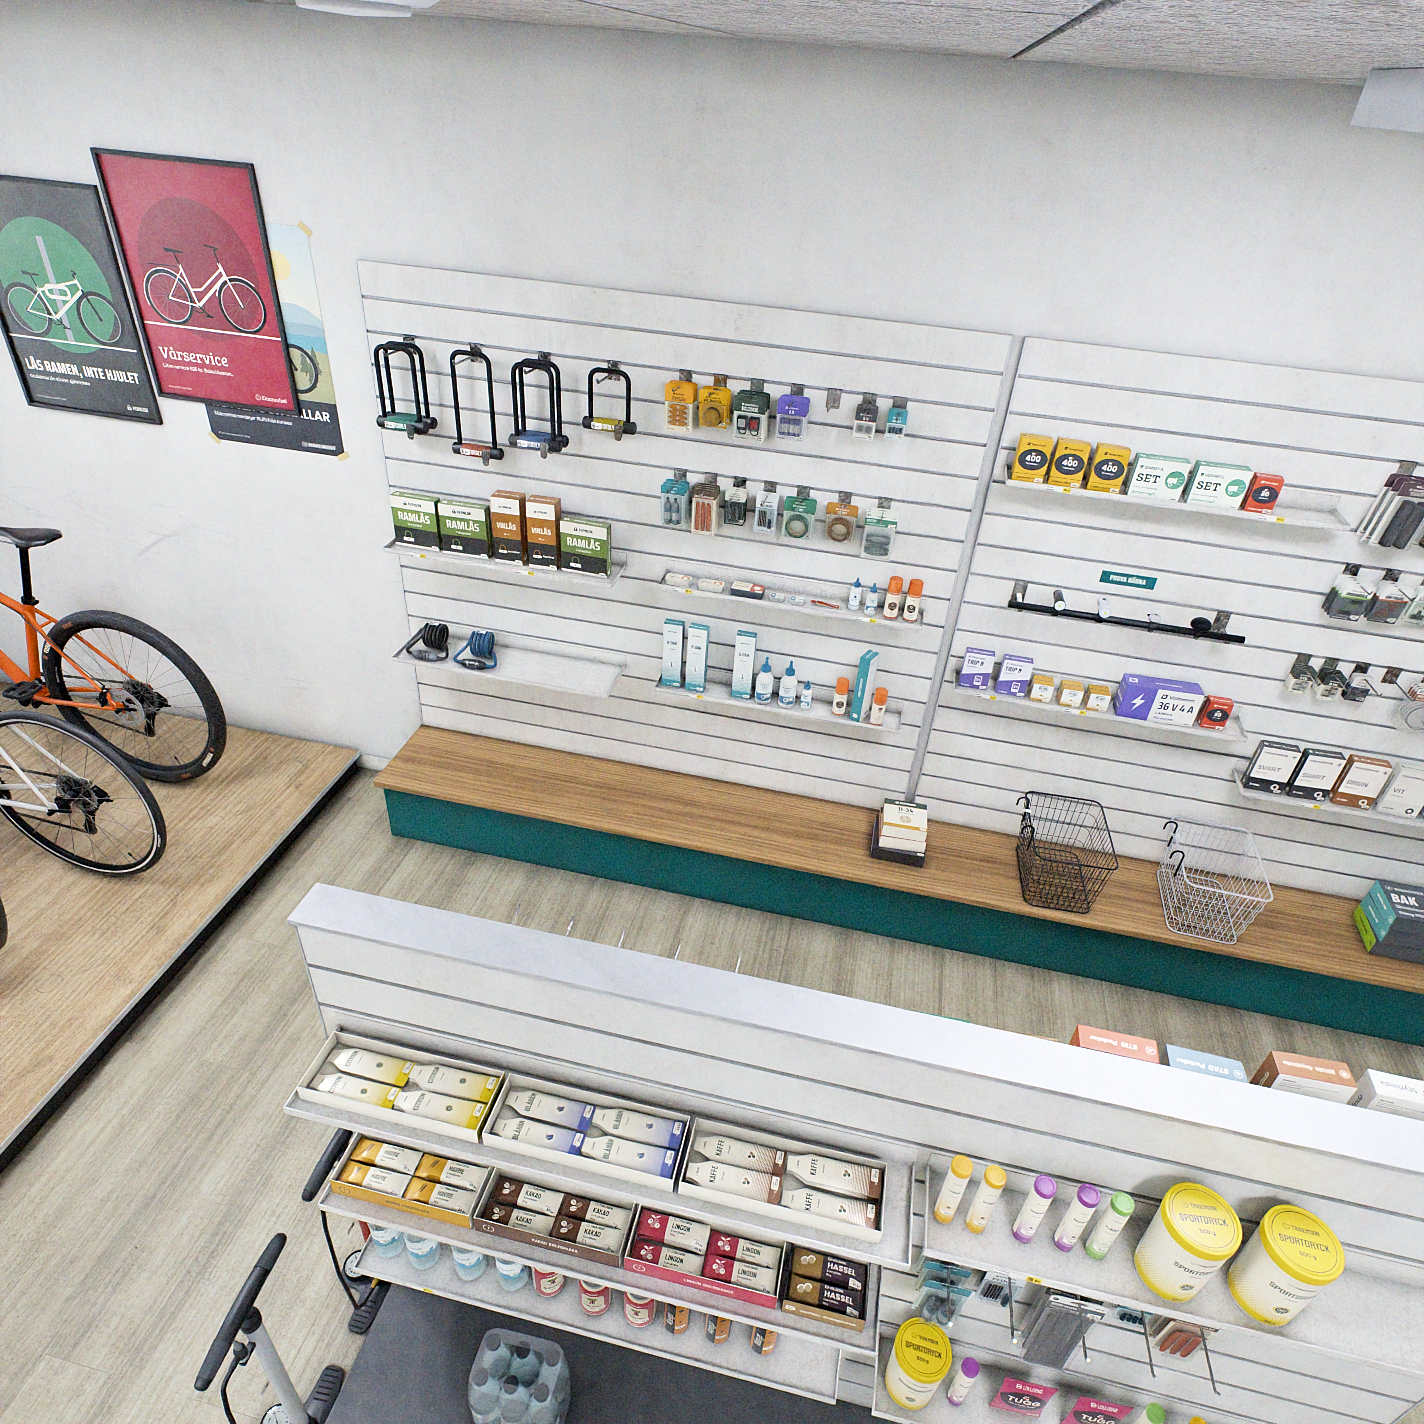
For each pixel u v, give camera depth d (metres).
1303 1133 1.322
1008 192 2.354
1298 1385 1.659
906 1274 1.736
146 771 3.646
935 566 2.925
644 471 2.956
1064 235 2.379
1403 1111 1.399
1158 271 2.379
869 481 2.820
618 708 3.502
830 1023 1.423
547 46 2.390
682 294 2.655
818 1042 1.415
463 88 2.484
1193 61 1.548
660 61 2.357
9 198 2.916
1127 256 2.376
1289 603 2.755
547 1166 1.495
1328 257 2.288
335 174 2.674
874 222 2.454
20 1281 2.286
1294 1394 1.678
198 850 3.379
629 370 2.788
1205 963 3.141
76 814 3.490
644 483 2.978
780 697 3.225
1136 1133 1.375
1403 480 2.437
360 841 3.614
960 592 2.976
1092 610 2.896
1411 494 2.416
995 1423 1.774
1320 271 2.307
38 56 2.668
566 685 3.261
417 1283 1.908
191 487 3.381
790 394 2.725
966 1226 1.457
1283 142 2.184
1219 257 2.335
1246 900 3.078
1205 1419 1.791
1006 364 2.557
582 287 2.684
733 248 2.560
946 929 3.306
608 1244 1.664
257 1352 1.794
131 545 3.589
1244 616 2.805
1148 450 2.604
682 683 3.320
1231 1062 1.473
